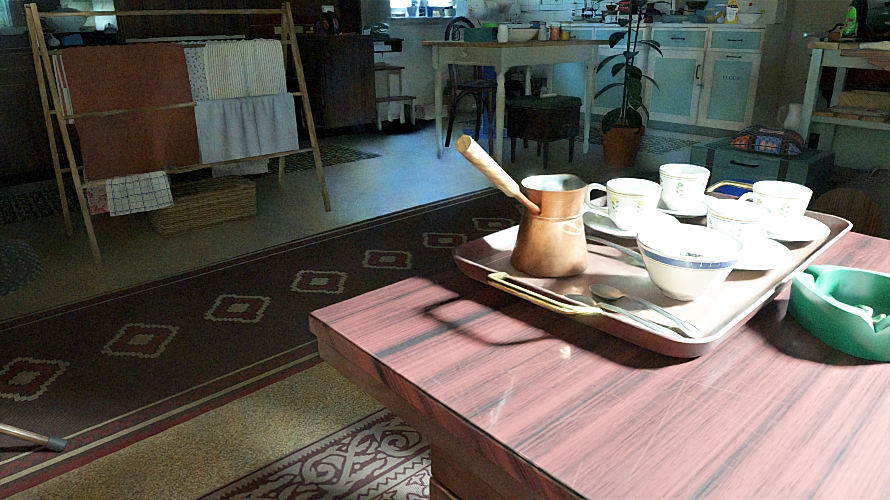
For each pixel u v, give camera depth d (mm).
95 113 2179
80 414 1340
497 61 3316
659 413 375
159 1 3763
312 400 1403
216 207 2597
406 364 434
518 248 583
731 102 4420
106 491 1118
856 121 2424
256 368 1528
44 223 2725
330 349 506
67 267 2205
